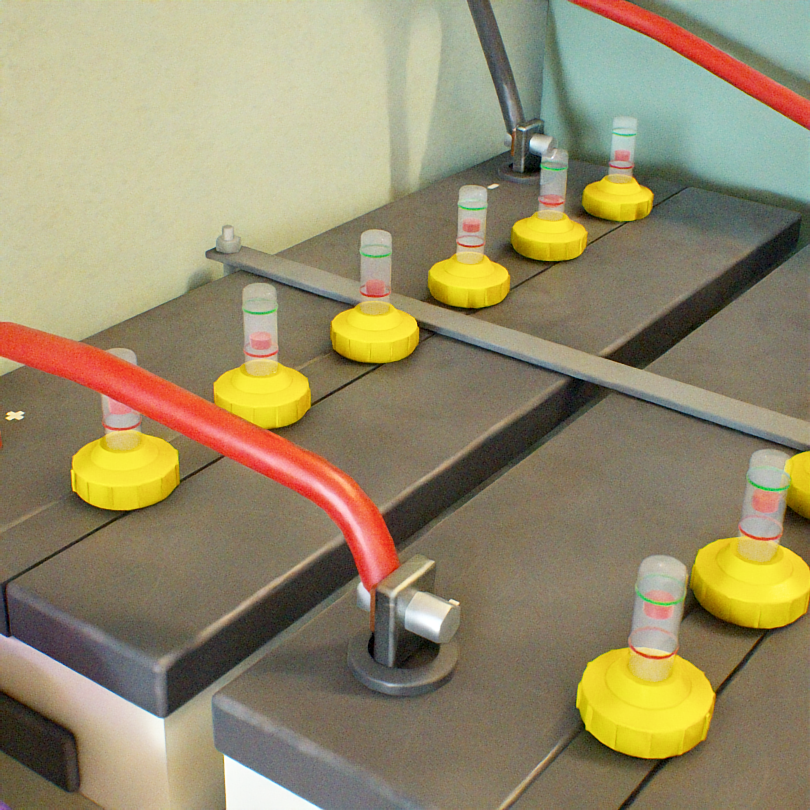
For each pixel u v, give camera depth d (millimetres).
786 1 787
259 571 461
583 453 536
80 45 599
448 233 737
